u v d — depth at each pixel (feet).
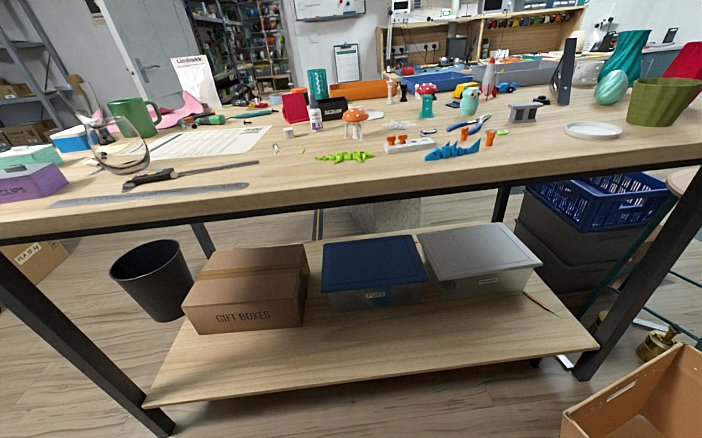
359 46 8.593
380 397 3.228
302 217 6.633
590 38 8.100
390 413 3.085
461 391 3.209
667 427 2.690
